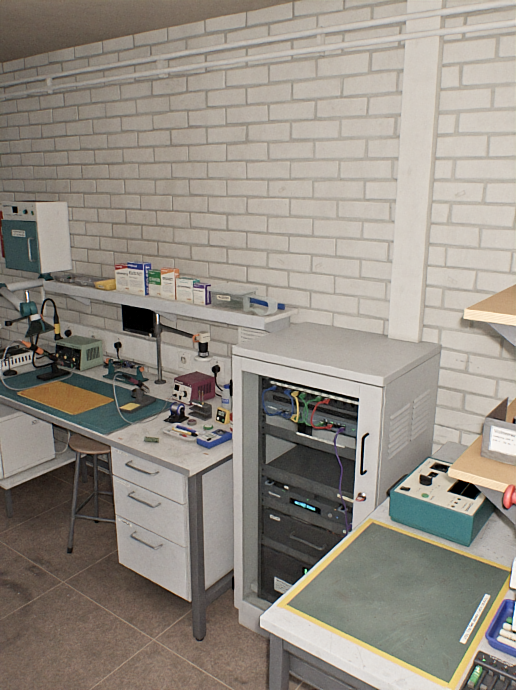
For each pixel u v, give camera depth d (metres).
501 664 1.173
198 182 2.751
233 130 2.575
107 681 2.218
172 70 2.633
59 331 3.347
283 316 2.472
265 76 2.424
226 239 2.724
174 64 2.689
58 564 2.901
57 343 3.309
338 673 1.264
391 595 1.422
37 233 3.231
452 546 1.614
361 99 2.202
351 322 2.426
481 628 1.313
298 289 2.550
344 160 2.297
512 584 1.172
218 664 2.304
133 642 2.411
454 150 2.040
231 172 2.628
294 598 1.412
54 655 2.339
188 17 2.505
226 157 2.630
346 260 2.382
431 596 1.418
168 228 2.929
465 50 1.950
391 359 2.015
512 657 1.231
